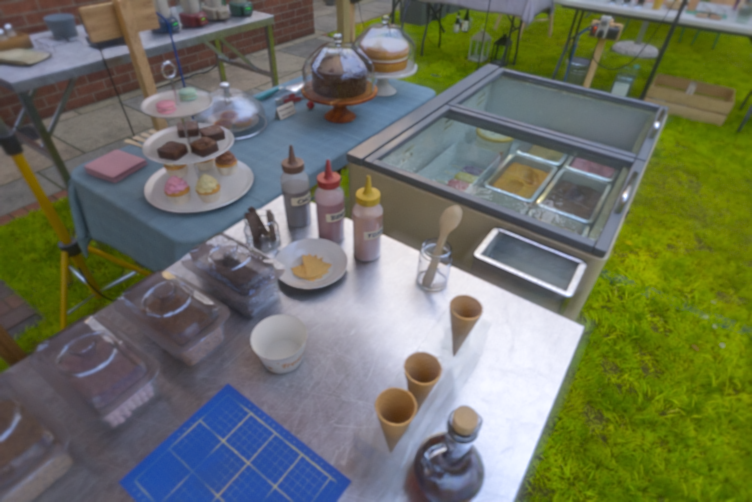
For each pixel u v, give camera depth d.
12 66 1.639
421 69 4.250
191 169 1.304
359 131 1.561
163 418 0.615
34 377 0.657
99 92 3.428
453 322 0.618
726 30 3.022
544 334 0.752
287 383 0.663
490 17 5.965
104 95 3.467
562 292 0.802
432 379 0.556
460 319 0.598
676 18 2.928
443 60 4.469
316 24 5.425
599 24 3.139
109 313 0.755
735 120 3.529
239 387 0.656
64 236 1.522
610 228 0.912
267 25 2.354
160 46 1.907
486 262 0.864
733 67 4.559
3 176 2.599
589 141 1.217
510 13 3.734
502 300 0.809
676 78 3.770
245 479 0.554
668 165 2.960
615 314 1.908
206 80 3.876
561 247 0.902
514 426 0.623
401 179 1.060
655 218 2.456
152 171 1.311
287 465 0.569
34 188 1.385
